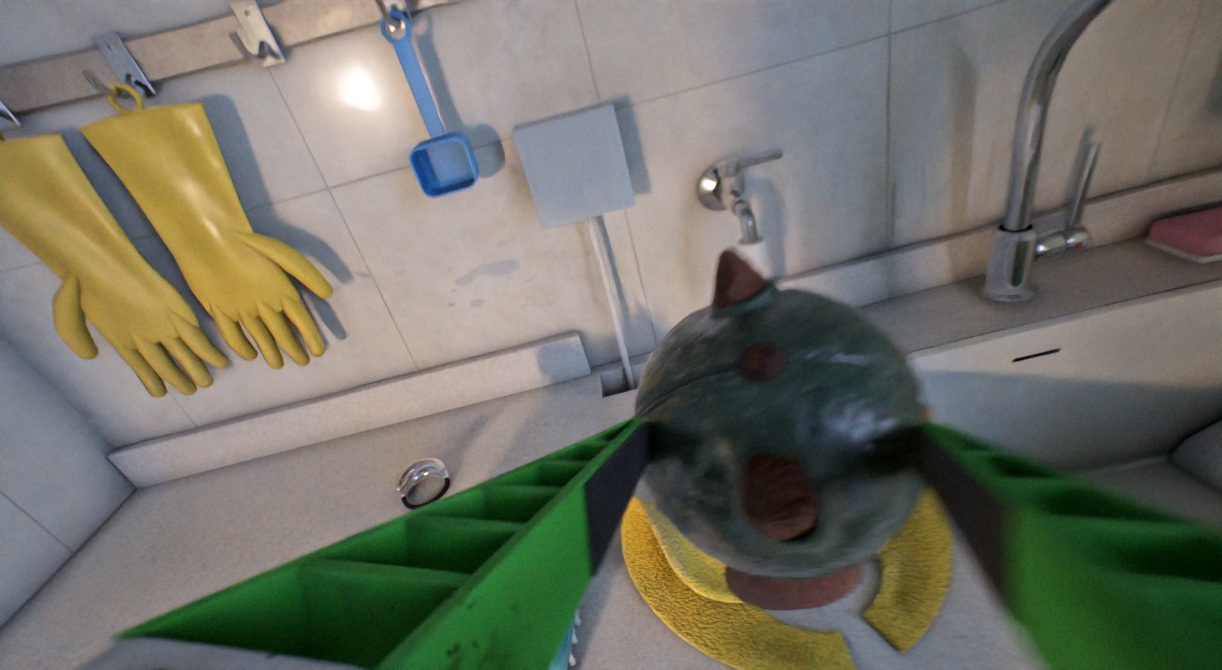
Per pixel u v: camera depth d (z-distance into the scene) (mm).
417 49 533
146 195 539
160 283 580
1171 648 53
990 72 588
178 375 631
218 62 517
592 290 671
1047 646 76
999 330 594
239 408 710
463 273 647
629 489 131
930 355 586
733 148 603
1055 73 515
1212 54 601
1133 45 588
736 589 197
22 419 636
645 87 566
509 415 675
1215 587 60
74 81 517
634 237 643
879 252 678
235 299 590
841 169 624
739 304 153
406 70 508
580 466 112
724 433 135
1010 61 584
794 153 611
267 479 683
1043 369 605
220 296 587
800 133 601
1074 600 68
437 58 538
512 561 74
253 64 528
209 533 620
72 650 526
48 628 559
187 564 586
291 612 73
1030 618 80
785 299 155
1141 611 57
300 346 631
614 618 416
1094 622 64
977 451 108
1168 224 634
